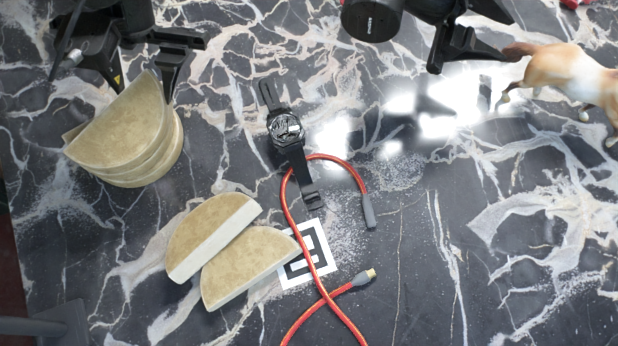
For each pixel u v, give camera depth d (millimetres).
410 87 784
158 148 710
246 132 770
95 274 711
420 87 783
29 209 744
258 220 726
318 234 716
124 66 813
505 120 760
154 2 849
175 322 687
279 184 742
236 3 843
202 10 841
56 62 451
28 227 736
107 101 795
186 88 797
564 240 702
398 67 795
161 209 737
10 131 784
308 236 716
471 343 665
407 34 813
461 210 720
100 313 694
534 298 680
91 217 737
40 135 781
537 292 682
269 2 841
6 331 564
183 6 845
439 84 783
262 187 742
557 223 710
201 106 787
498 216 716
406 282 692
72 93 801
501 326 670
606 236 702
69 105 795
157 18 839
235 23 831
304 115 775
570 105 764
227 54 814
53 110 793
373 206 726
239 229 683
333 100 782
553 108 764
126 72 810
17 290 1614
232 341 676
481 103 771
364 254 705
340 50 809
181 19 837
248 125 774
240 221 678
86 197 747
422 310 680
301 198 734
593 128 751
